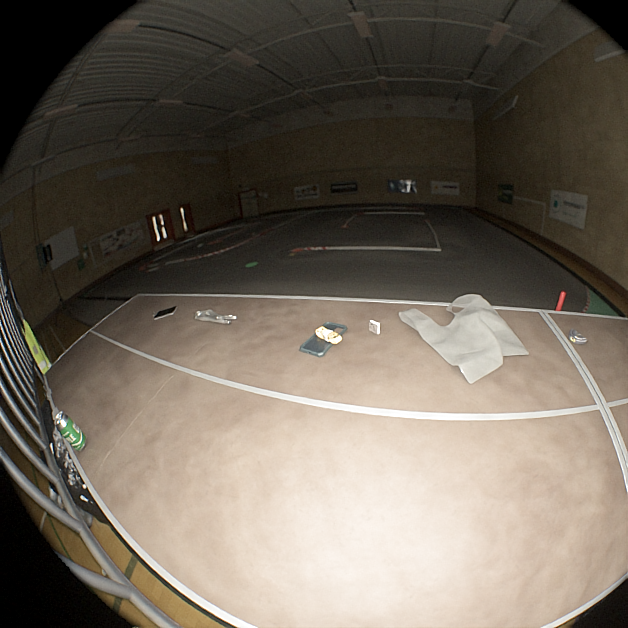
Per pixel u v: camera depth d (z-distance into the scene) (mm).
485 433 379
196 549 187
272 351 657
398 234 5634
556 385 435
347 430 427
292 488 321
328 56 5457
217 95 6700
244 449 385
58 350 1935
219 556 188
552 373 471
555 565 101
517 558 151
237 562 187
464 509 260
